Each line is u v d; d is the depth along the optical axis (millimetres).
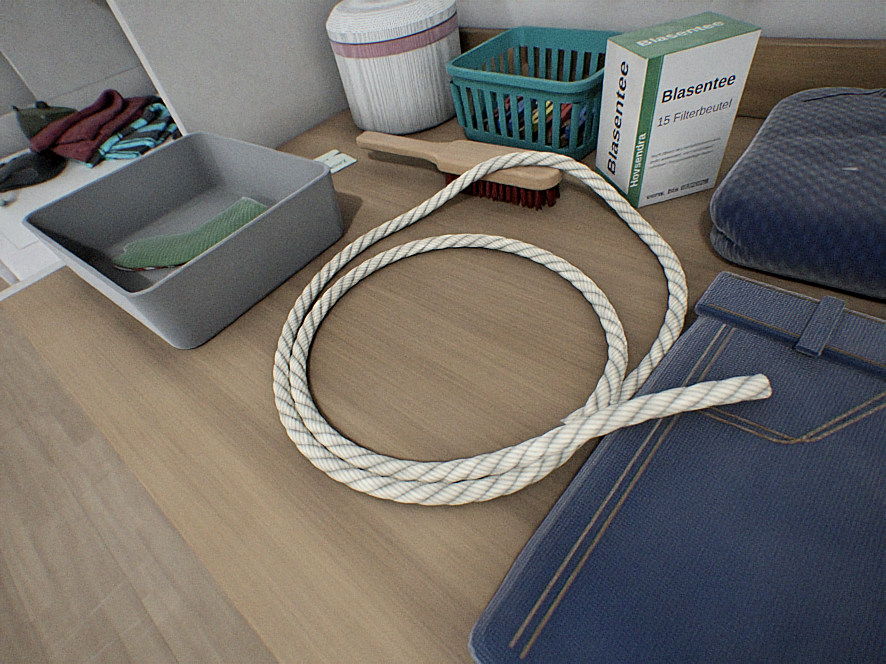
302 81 644
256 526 270
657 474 212
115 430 338
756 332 256
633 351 313
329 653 221
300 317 380
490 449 280
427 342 348
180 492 294
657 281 354
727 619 172
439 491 255
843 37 432
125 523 1271
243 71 581
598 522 202
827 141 352
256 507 278
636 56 343
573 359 316
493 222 442
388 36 523
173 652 1035
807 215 305
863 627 165
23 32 875
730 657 165
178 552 1190
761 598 175
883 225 285
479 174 434
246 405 334
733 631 170
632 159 385
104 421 346
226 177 564
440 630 220
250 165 510
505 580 197
